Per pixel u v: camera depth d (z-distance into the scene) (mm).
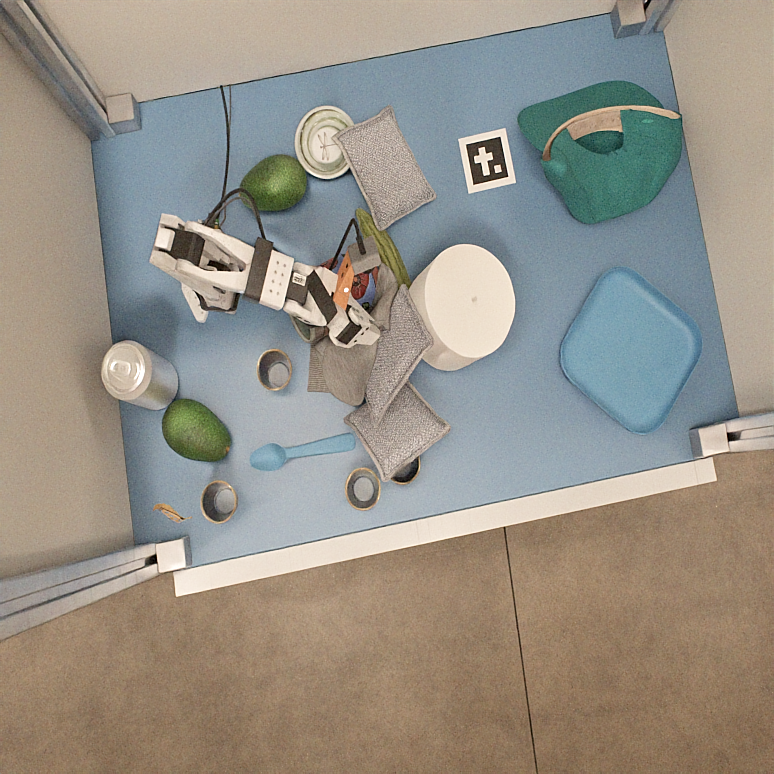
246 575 1109
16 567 746
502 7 1134
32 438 823
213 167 1172
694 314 1158
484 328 1043
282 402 1134
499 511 1124
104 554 892
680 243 1170
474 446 1131
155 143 1175
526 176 1178
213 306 1149
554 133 1101
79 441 955
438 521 1121
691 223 1173
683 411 1141
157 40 1042
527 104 1191
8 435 769
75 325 999
